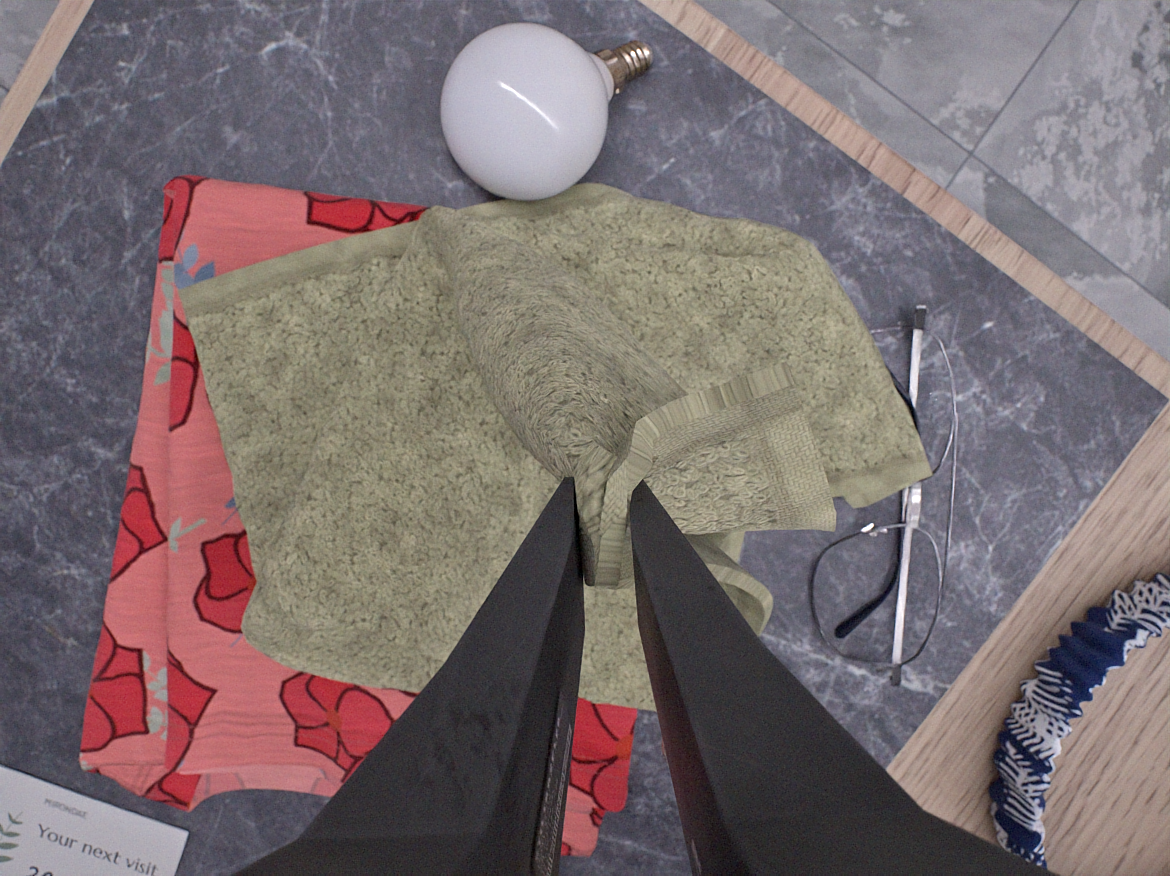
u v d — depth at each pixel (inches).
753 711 3.05
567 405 5.24
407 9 10.96
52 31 10.96
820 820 2.61
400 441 10.47
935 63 38.90
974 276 11.60
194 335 10.45
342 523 9.88
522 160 9.54
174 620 11.56
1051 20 38.68
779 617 12.30
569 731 4.10
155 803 12.59
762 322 10.23
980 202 39.90
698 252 9.99
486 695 3.24
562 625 3.90
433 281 10.40
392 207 10.89
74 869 12.67
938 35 38.71
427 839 2.68
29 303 11.44
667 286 10.02
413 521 10.32
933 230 11.50
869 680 12.48
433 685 3.31
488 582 10.89
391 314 10.52
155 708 12.14
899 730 12.61
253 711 12.03
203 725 11.98
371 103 11.13
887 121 39.27
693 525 5.13
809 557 12.17
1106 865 13.08
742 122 11.24
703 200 11.39
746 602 10.09
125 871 12.69
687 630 3.46
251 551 11.46
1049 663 12.28
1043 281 11.68
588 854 12.61
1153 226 40.20
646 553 3.94
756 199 11.40
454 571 10.60
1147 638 11.31
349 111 11.14
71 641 12.18
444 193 11.32
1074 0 38.56
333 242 10.48
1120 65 39.03
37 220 11.28
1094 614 12.15
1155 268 40.51
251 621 10.13
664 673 3.63
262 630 10.20
